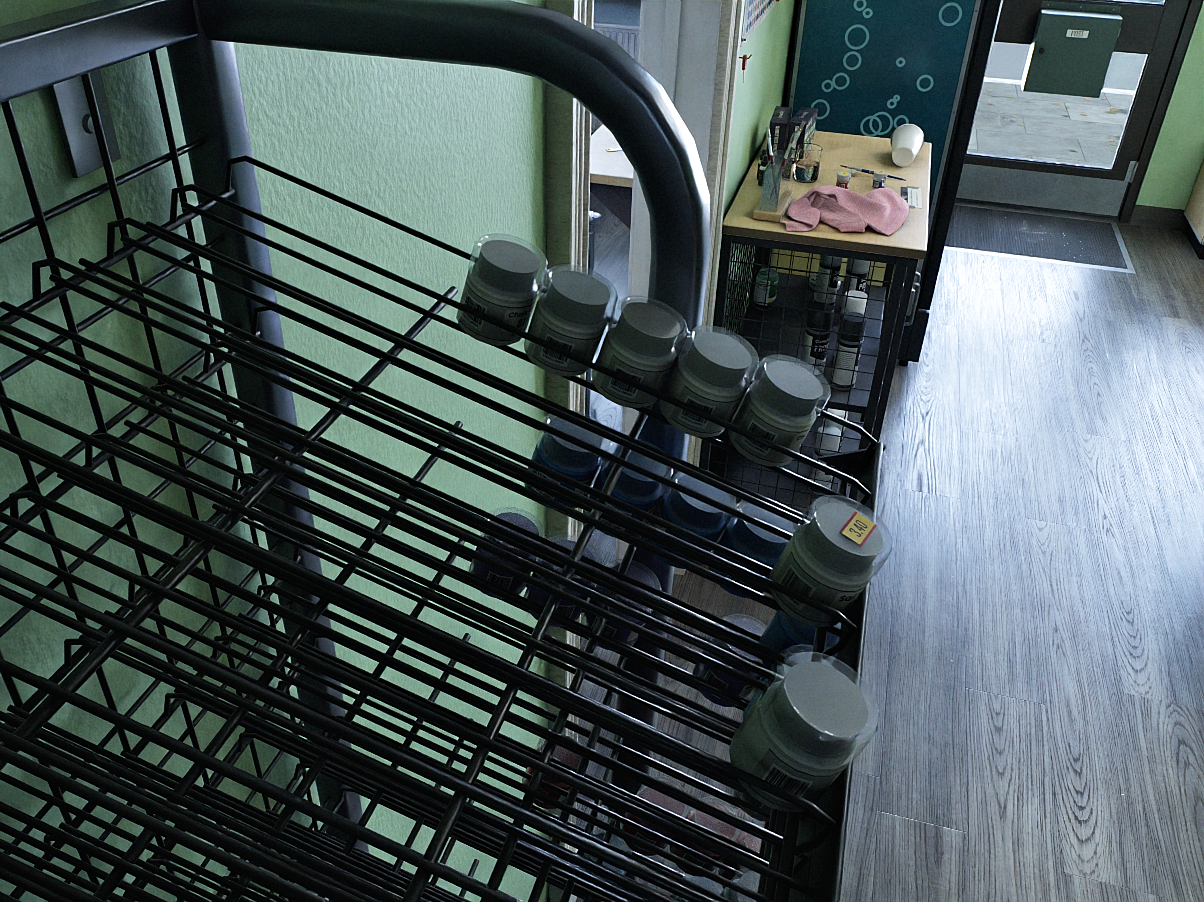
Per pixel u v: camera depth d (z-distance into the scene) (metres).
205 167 0.501
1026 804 2.160
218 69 0.476
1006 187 5.135
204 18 0.458
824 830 0.301
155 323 0.400
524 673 0.301
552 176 1.095
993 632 2.594
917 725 2.333
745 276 2.990
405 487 0.374
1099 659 2.524
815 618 0.380
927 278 3.535
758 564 0.403
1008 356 3.845
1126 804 2.166
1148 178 4.910
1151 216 4.994
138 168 0.452
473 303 0.450
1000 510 3.030
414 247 0.806
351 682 0.304
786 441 0.446
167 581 0.313
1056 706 2.391
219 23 0.457
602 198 2.845
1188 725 2.353
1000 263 4.587
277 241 0.616
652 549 0.392
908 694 2.411
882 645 2.545
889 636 2.572
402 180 0.765
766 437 0.446
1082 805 2.161
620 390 0.450
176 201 0.457
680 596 2.677
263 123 0.581
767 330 2.937
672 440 0.511
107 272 0.415
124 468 0.517
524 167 1.024
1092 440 3.367
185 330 0.545
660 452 0.440
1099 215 5.086
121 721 0.271
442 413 0.927
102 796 0.236
